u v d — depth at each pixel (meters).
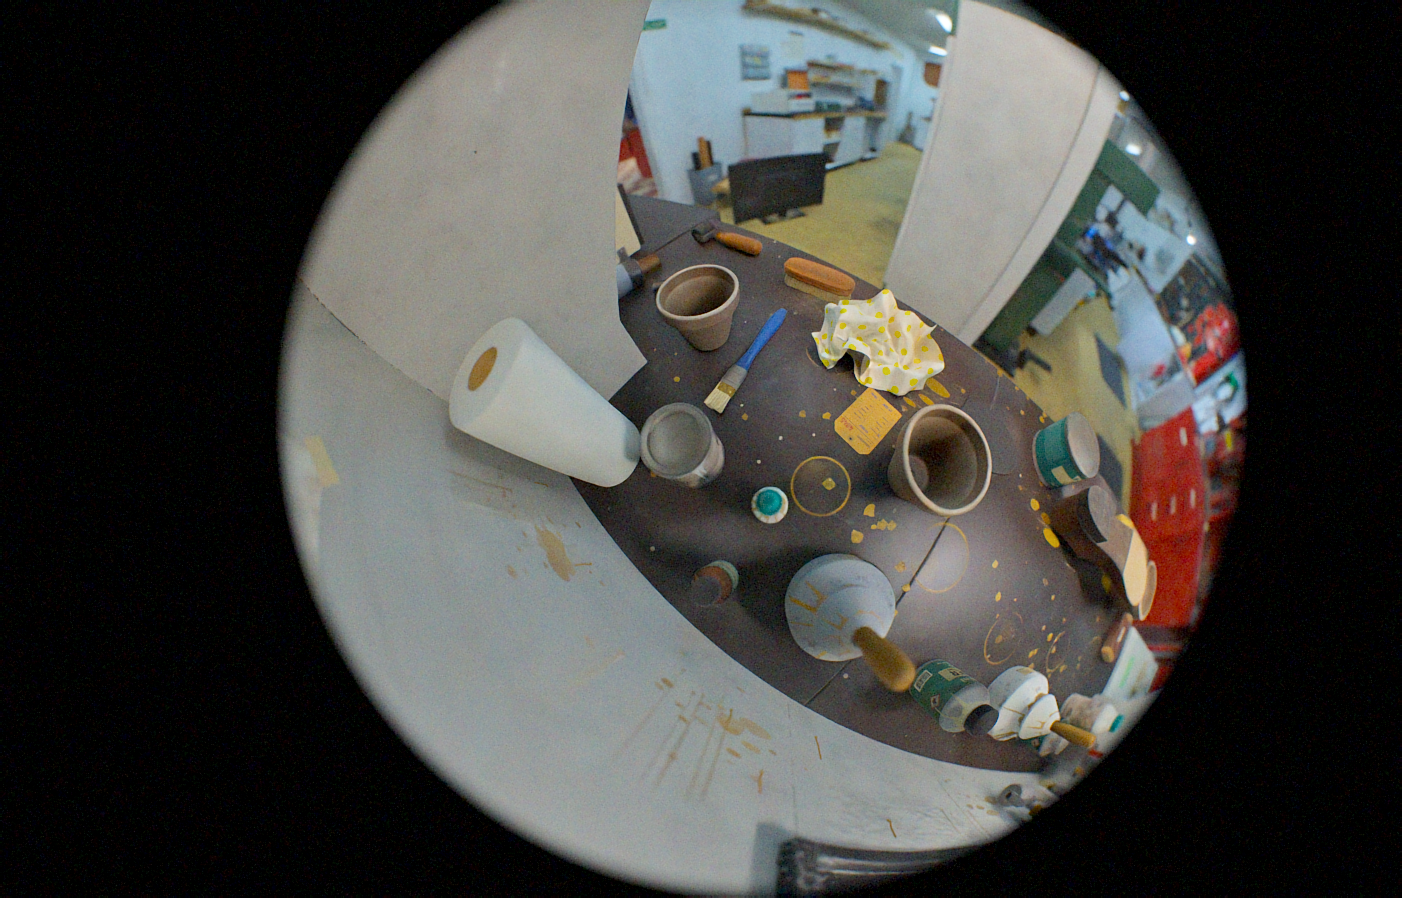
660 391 0.385
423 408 0.120
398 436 0.079
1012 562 0.250
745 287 0.466
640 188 2.868
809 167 1.756
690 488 0.325
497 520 0.143
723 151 2.115
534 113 0.081
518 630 0.086
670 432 0.276
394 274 0.064
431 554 0.065
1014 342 1.452
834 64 1.574
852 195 2.382
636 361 0.386
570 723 0.057
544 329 0.233
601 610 0.168
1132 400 1.189
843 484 0.319
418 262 0.080
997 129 0.435
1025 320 1.129
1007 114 0.347
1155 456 0.646
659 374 0.397
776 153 2.123
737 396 0.375
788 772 0.090
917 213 1.044
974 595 0.242
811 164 1.734
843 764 0.112
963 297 1.213
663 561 0.290
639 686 0.118
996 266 0.933
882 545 0.286
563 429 0.204
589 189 0.176
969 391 0.361
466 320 0.149
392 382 0.087
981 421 0.334
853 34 1.220
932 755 0.134
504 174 0.102
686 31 0.742
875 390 0.369
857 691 0.209
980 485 0.218
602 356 0.327
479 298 0.151
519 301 0.190
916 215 1.057
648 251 0.547
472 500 0.129
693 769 0.068
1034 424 0.329
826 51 1.487
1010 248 0.809
